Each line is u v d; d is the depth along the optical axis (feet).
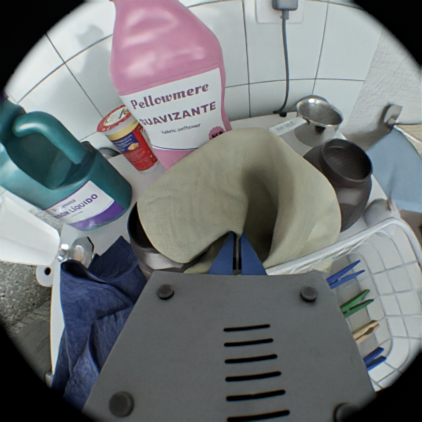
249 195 0.451
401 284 0.433
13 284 1.237
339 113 0.699
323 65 0.756
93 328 0.505
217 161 0.397
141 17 0.227
